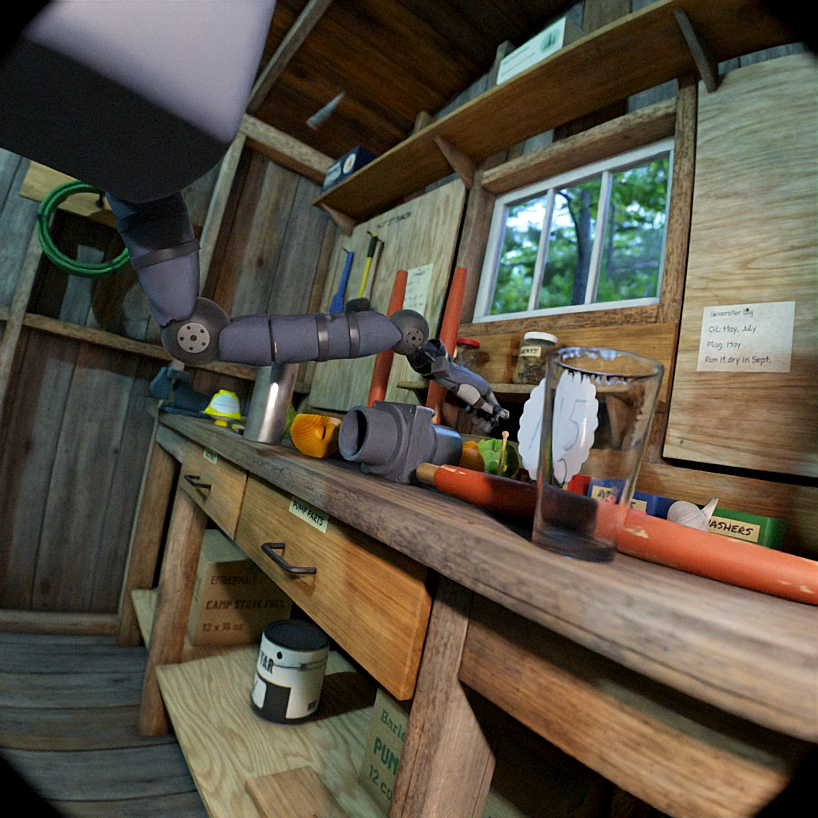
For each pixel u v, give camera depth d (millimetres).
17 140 329
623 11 1192
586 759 269
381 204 1842
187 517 1189
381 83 1778
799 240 695
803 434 650
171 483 1809
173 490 1815
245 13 261
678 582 301
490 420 835
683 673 212
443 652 382
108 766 981
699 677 206
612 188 5499
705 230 830
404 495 498
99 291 1614
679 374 824
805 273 682
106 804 855
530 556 303
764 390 706
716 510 613
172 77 257
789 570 287
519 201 1402
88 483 1628
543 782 684
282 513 651
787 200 718
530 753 762
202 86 269
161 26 238
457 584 386
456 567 346
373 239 1733
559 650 303
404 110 1907
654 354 869
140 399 1724
